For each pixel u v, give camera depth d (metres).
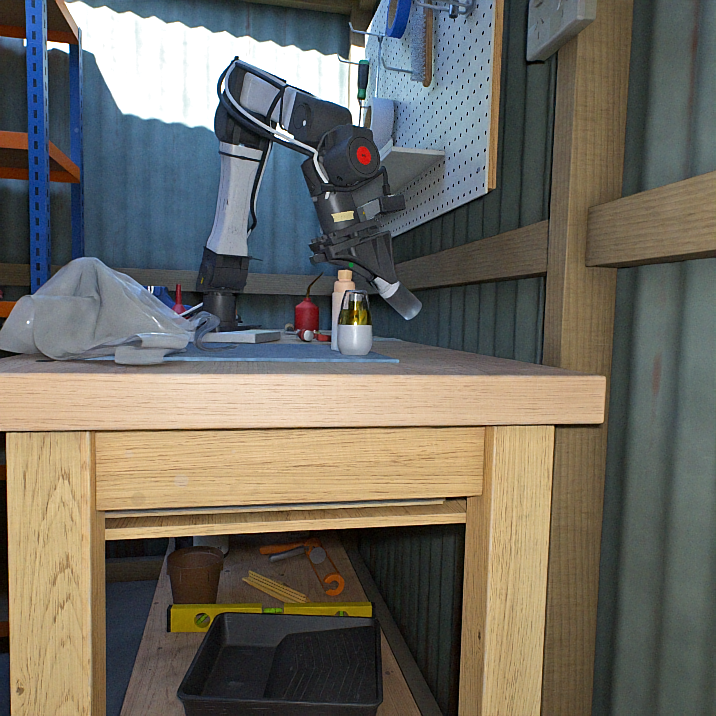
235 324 1.155
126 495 0.578
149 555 2.103
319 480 0.615
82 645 0.559
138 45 1.963
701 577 0.610
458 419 0.578
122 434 0.573
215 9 2.005
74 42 1.854
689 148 0.633
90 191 1.969
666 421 0.662
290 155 2.079
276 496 0.608
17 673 0.549
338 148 0.780
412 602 1.552
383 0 1.499
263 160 0.978
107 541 2.064
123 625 1.758
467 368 0.652
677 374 0.631
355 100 2.063
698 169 0.604
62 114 1.931
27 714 0.554
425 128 1.156
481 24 0.896
